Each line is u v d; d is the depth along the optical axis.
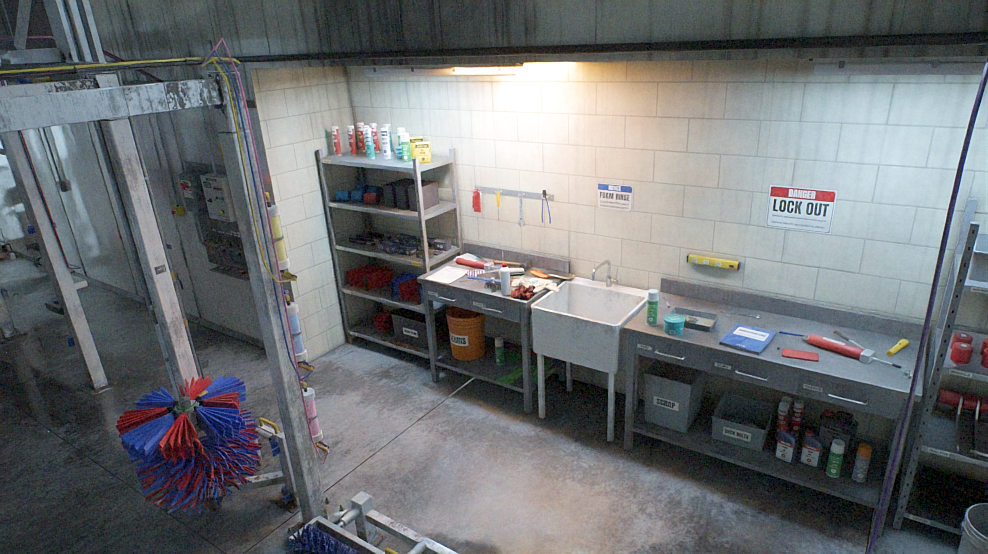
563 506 3.544
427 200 4.702
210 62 2.478
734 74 3.417
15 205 7.884
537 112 4.193
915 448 3.079
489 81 4.322
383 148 4.720
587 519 3.441
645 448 3.997
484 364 4.707
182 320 3.635
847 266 3.430
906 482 3.161
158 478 3.164
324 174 4.976
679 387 3.695
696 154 3.687
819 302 3.581
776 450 3.524
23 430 4.510
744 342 3.360
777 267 3.647
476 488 3.718
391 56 3.500
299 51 3.999
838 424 3.496
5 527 3.585
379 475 3.869
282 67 4.555
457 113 4.572
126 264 6.607
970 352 2.871
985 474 3.396
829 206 3.373
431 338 4.715
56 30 3.187
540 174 4.350
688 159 3.724
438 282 4.433
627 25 2.764
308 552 2.901
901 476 3.483
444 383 4.858
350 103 5.147
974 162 2.952
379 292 5.222
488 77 4.315
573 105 4.026
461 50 3.226
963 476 3.464
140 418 3.255
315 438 3.295
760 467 3.479
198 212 5.158
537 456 3.972
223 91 2.491
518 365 4.669
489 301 4.231
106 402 4.821
